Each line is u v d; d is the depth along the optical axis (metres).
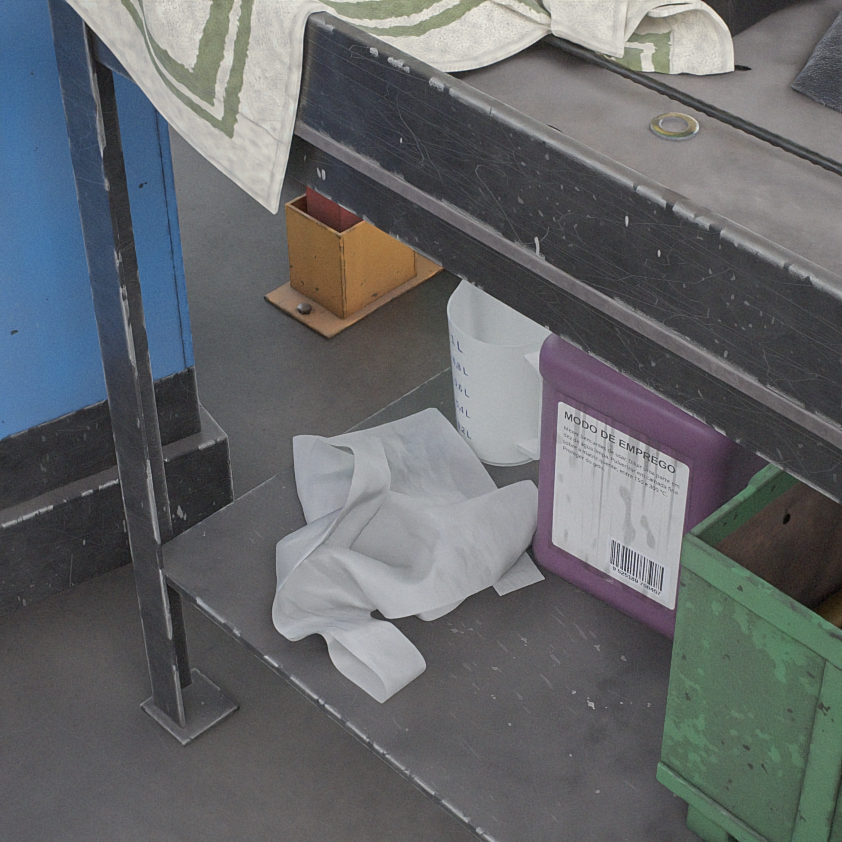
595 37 1.217
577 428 1.583
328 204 2.282
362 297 2.349
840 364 0.943
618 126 1.186
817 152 1.133
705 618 1.354
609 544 1.634
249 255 2.458
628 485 1.577
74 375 1.873
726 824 1.448
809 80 1.208
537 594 1.697
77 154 1.454
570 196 1.035
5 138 1.680
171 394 1.956
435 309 2.366
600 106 1.205
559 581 1.709
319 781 1.807
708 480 1.514
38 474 1.919
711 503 1.530
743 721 1.378
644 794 1.526
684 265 0.993
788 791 1.377
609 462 1.578
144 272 1.848
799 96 1.211
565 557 1.684
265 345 2.315
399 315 2.358
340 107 1.154
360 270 2.321
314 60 1.151
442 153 1.101
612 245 1.028
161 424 1.972
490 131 1.059
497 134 1.056
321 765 1.822
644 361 1.078
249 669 1.916
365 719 1.589
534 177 1.049
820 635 1.261
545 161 1.036
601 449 1.576
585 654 1.642
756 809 1.418
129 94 1.725
